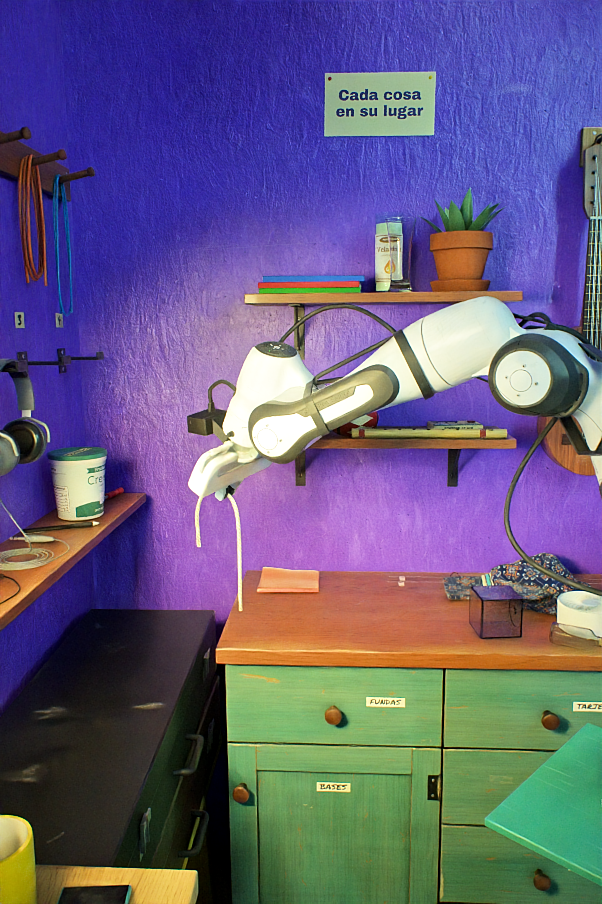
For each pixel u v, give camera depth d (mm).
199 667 1487
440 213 1539
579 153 1604
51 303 1571
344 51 1597
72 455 1465
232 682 1387
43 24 1527
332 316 1694
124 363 1741
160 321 1719
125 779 1059
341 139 1628
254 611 1530
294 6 1588
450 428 1605
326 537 1784
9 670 1377
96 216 1687
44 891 805
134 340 1730
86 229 1693
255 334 1711
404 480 1749
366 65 1599
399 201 1643
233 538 1798
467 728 1375
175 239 1685
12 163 1346
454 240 1496
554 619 1477
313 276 1516
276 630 1435
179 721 1292
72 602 1696
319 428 1080
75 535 1384
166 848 1185
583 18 1559
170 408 1753
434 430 1532
